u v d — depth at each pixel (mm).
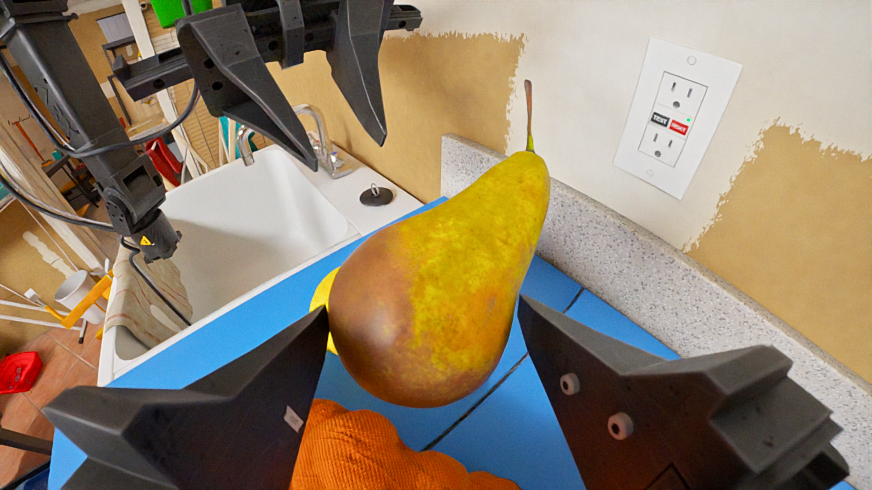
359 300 80
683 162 169
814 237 106
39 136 1639
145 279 331
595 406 60
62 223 888
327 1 109
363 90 113
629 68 171
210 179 605
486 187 101
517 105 272
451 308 79
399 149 487
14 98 1280
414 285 79
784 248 127
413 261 82
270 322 247
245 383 52
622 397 51
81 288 942
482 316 83
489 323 85
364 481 103
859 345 89
